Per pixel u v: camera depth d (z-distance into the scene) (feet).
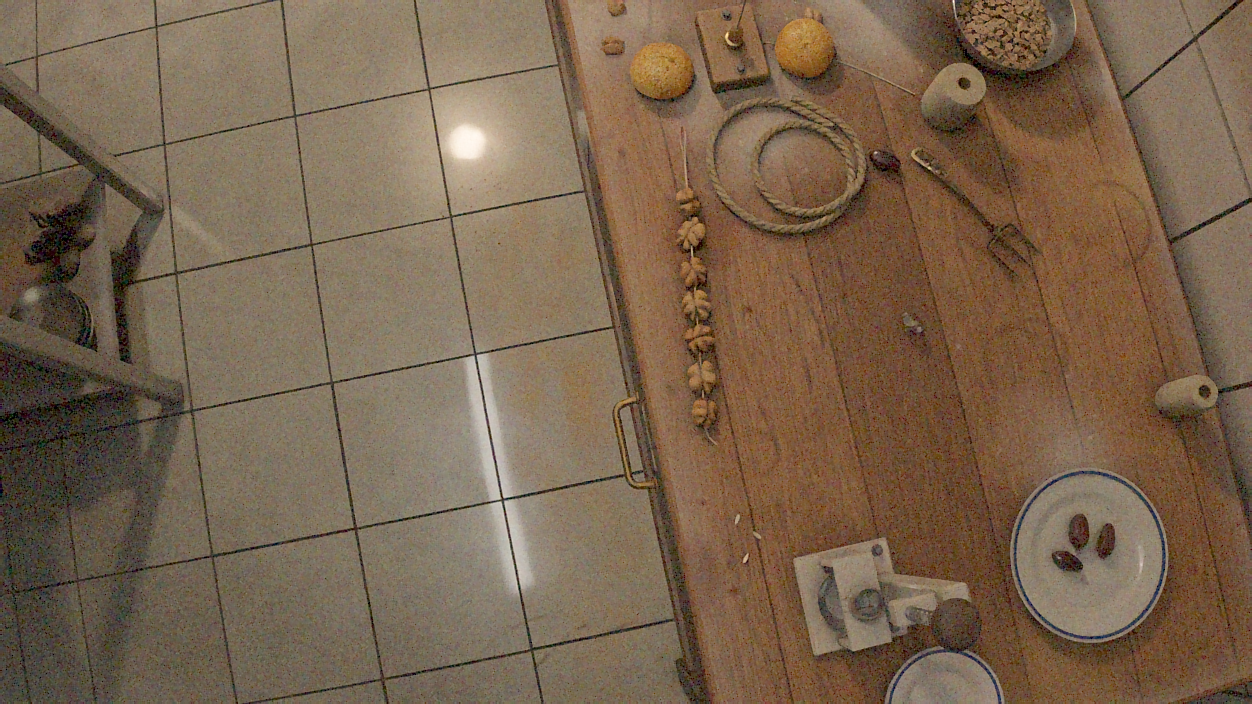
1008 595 3.421
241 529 6.057
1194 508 3.507
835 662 3.355
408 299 6.383
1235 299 3.429
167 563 5.998
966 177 3.716
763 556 3.415
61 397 5.450
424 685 5.927
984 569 3.436
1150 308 3.649
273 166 6.519
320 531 6.078
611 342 6.382
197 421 6.174
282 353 6.282
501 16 6.792
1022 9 3.736
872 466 3.490
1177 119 3.550
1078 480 3.465
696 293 3.519
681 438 3.482
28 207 5.573
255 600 5.980
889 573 3.360
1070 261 3.670
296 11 6.745
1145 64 3.672
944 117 3.625
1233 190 3.316
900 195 3.690
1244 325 3.404
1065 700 3.356
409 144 6.585
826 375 3.546
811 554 3.403
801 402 3.524
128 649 5.880
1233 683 3.386
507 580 6.072
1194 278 3.655
